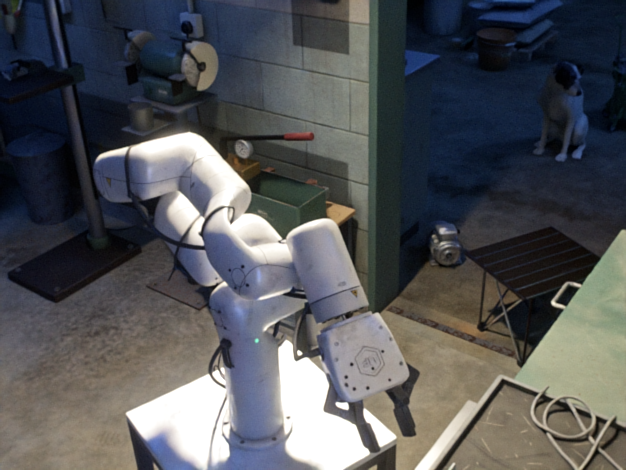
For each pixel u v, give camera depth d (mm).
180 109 2805
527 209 3817
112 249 3545
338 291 992
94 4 3277
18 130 4102
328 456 1277
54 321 3146
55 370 2875
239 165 2765
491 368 2792
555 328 1598
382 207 2861
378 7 2447
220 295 1171
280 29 2728
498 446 1209
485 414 1272
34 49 3687
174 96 2815
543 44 5987
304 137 2520
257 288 1021
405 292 3231
